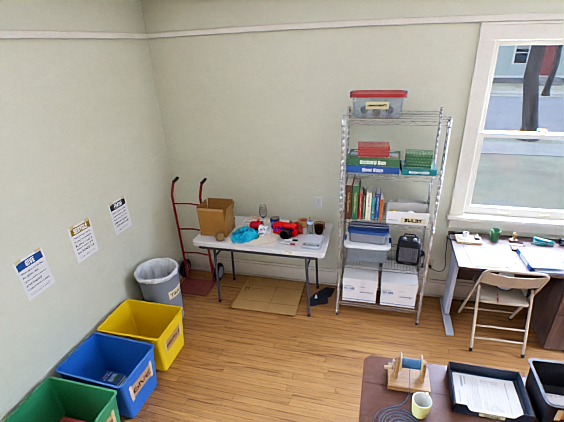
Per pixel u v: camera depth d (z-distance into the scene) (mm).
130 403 2426
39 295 2329
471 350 2910
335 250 3666
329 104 3045
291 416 2475
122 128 2973
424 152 2708
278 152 3351
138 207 3265
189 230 4021
